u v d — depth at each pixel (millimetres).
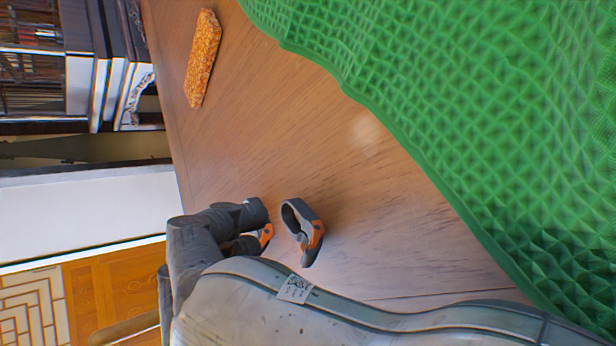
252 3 323
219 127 424
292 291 96
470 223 176
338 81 240
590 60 116
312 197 287
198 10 440
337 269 270
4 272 957
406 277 217
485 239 170
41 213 863
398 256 220
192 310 101
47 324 2406
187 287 109
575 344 69
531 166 151
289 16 246
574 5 127
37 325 2374
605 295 135
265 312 92
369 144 231
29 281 2367
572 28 128
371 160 231
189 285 110
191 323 98
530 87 148
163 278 164
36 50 604
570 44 129
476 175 171
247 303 95
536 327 72
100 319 2585
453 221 187
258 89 340
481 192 170
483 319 75
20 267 972
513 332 71
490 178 166
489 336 70
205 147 468
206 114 453
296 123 295
